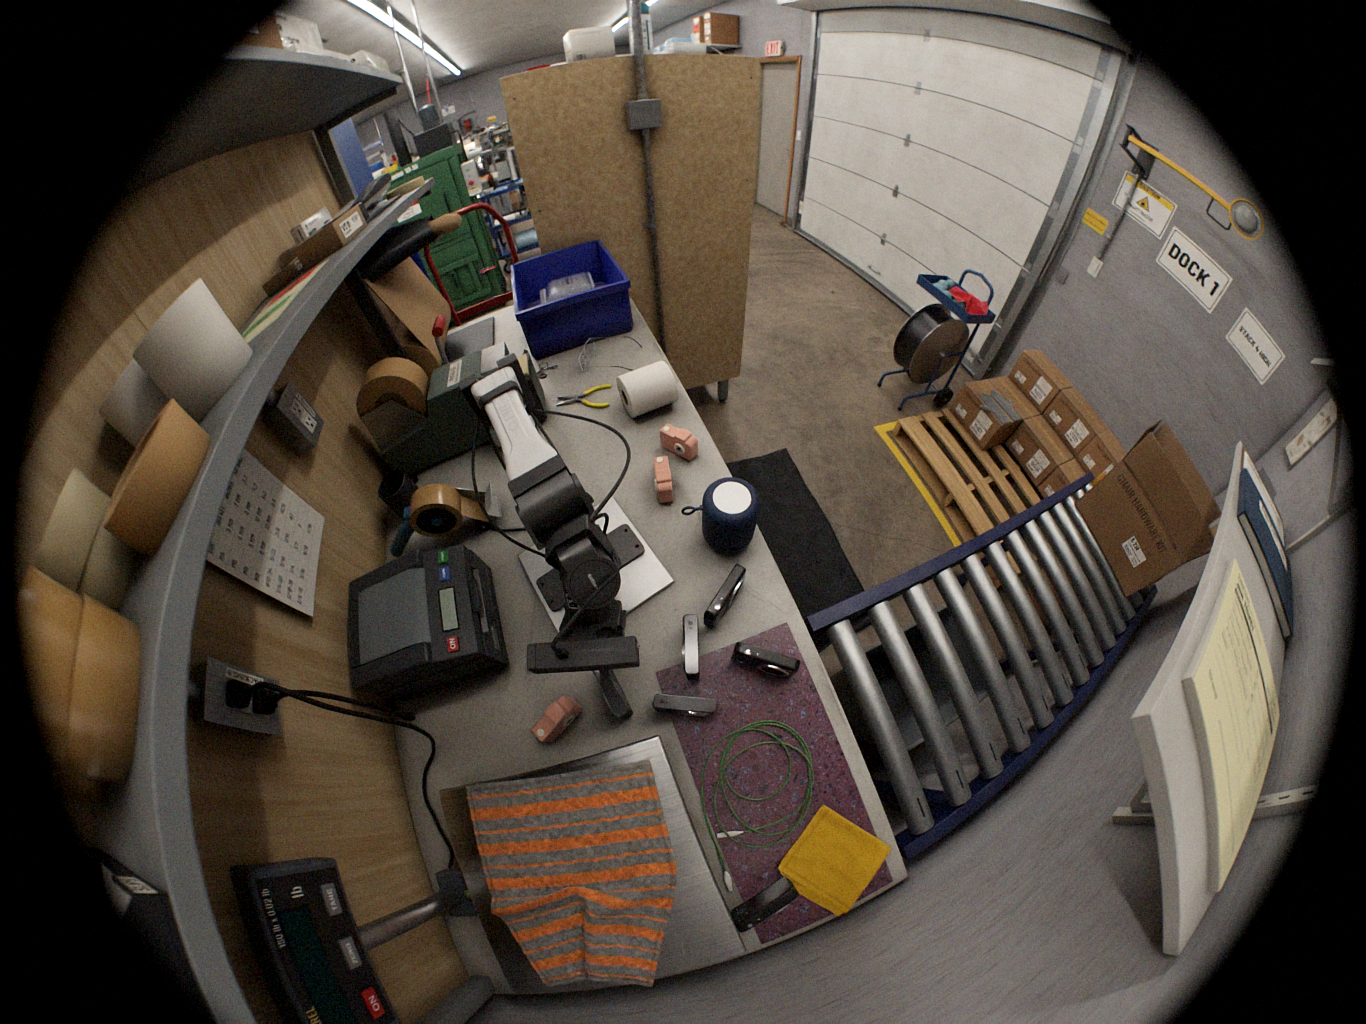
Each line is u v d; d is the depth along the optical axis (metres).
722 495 0.618
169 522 0.106
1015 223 1.300
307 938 0.129
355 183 0.611
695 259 1.254
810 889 0.442
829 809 0.499
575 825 0.442
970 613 0.655
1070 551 0.717
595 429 0.852
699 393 2.124
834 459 1.894
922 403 2.097
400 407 0.669
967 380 2.231
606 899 0.373
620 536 0.706
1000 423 1.587
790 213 3.389
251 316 0.309
